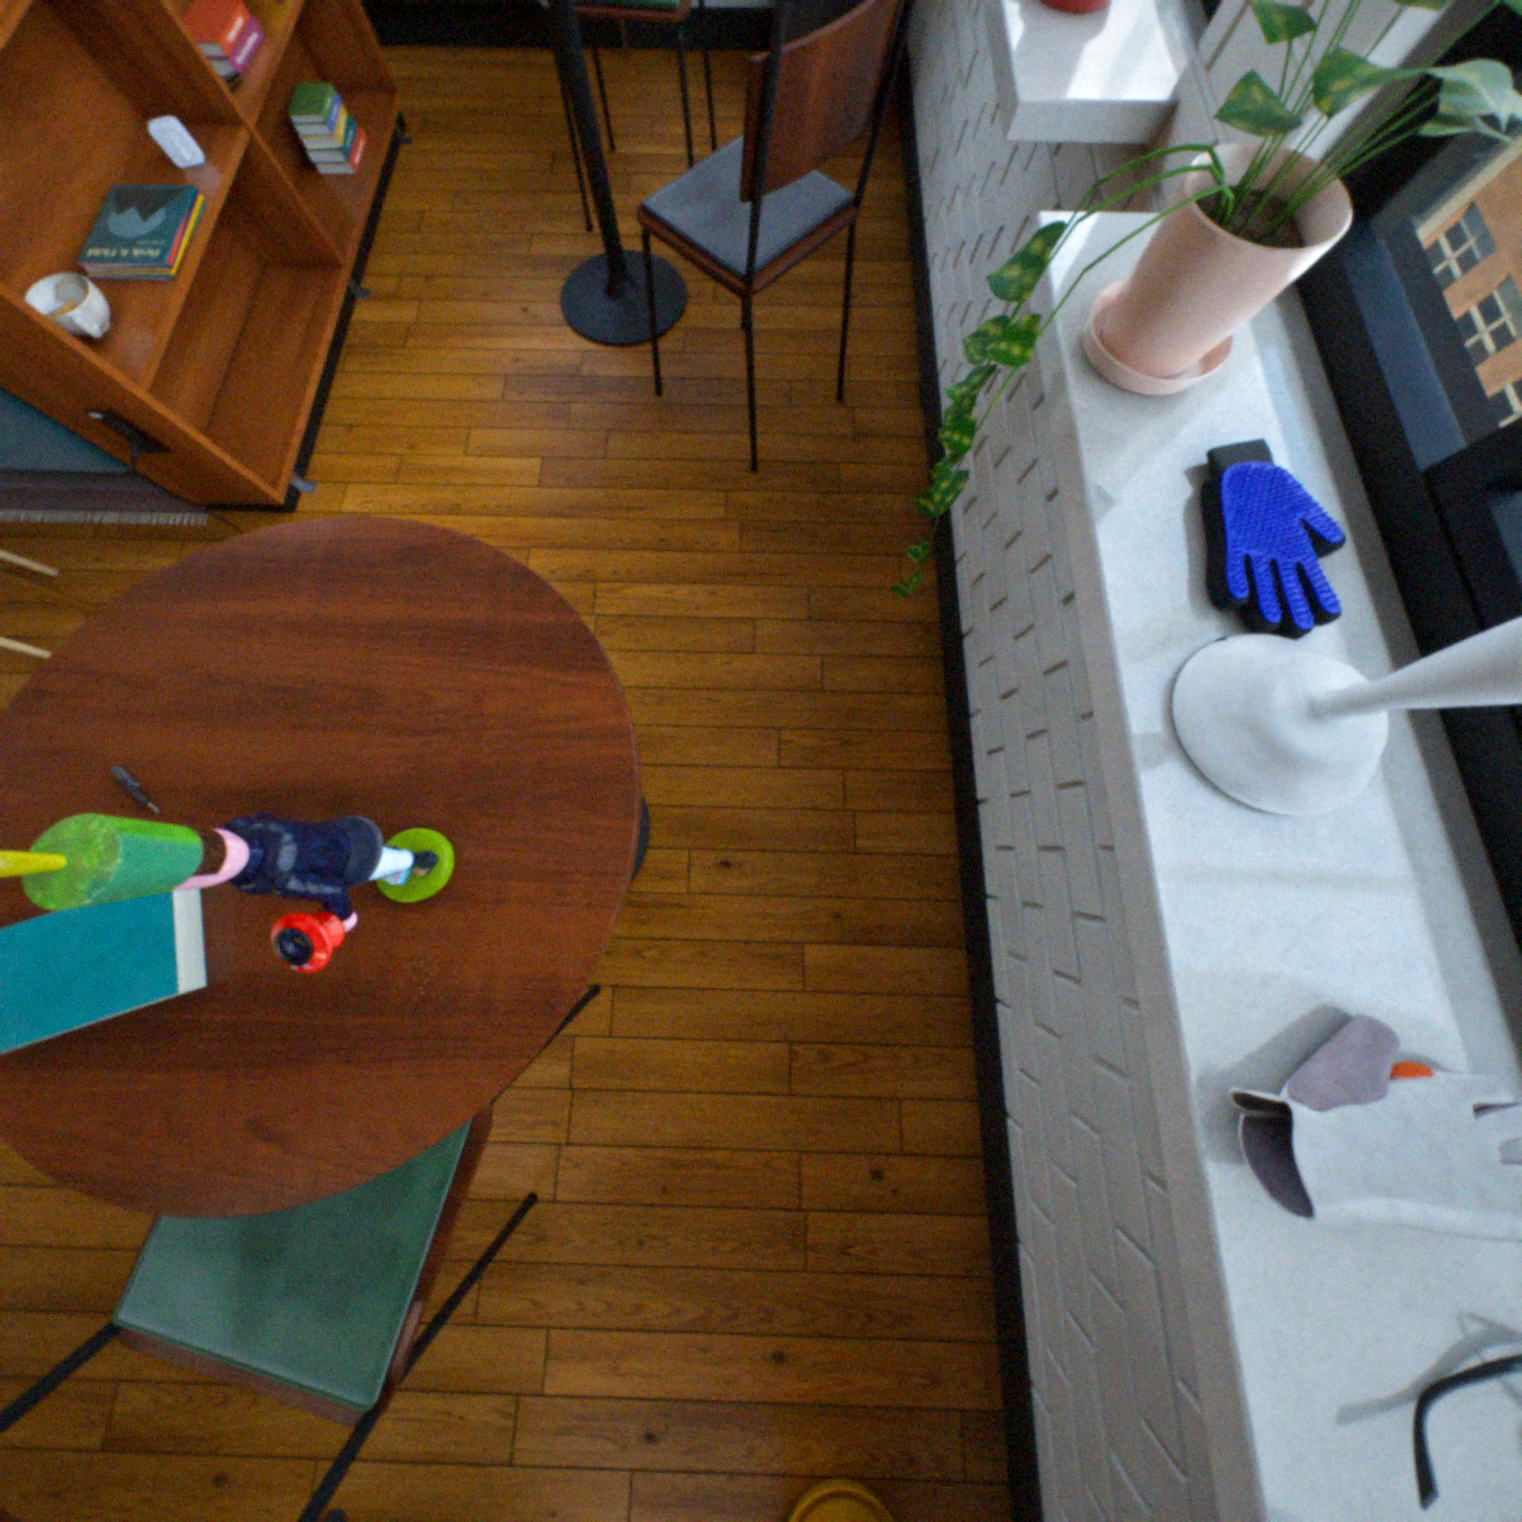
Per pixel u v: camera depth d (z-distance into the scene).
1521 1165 0.317
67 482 1.427
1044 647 0.873
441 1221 0.624
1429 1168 0.313
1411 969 0.375
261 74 1.270
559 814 0.464
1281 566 0.437
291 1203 0.390
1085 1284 0.736
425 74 1.885
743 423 1.482
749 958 1.118
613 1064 1.066
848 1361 0.943
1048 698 0.857
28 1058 0.415
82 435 1.125
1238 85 0.330
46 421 1.105
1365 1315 0.324
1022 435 0.961
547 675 0.498
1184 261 0.416
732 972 1.110
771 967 1.113
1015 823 0.950
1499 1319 0.323
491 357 1.546
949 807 1.200
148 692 0.495
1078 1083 0.760
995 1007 1.002
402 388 1.517
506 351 1.552
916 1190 1.010
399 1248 0.604
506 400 1.505
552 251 1.657
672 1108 1.046
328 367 1.504
